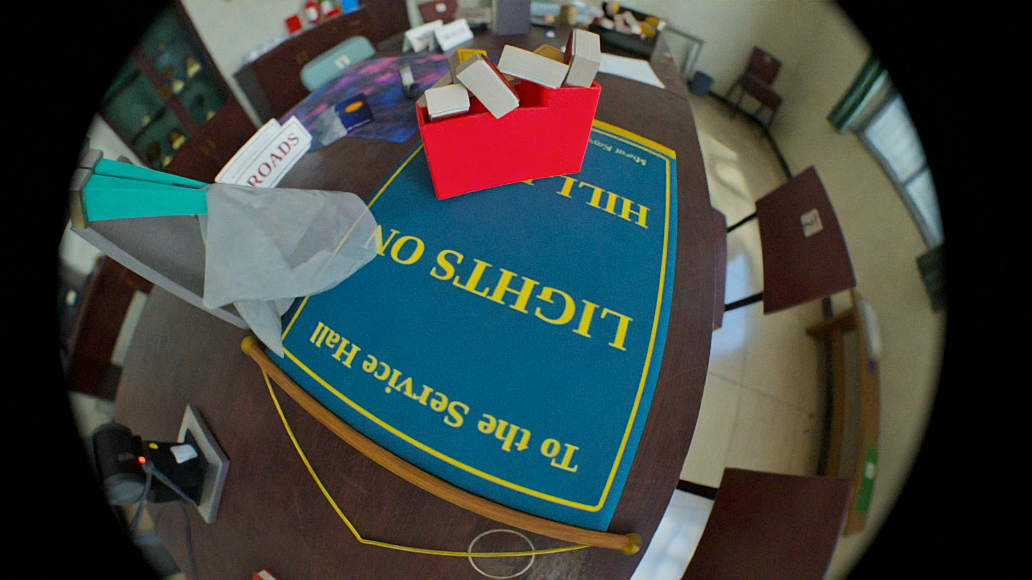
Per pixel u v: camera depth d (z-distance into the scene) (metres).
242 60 0.982
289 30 1.183
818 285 0.286
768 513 0.179
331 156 0.391
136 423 0.168
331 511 0.186
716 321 0.538
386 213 0.326
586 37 0.178
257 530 0.157
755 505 0.208
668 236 0.311
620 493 0.195
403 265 0.295
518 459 0.214
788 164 1.537
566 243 0.305
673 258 0.298
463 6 2.270
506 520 0.179
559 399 0.239
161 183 0.069
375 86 0.509
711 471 0.767
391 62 0.589
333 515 0.184
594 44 0.178
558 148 0.297
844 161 0.788
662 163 0.372
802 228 0.356
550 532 0.173
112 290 0.614
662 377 0.244
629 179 0.351
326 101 0.505
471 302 0.277
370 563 0.164
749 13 0.965
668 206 0.333
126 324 0.784
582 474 0.207
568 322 0.268
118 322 0.687
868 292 0.626
